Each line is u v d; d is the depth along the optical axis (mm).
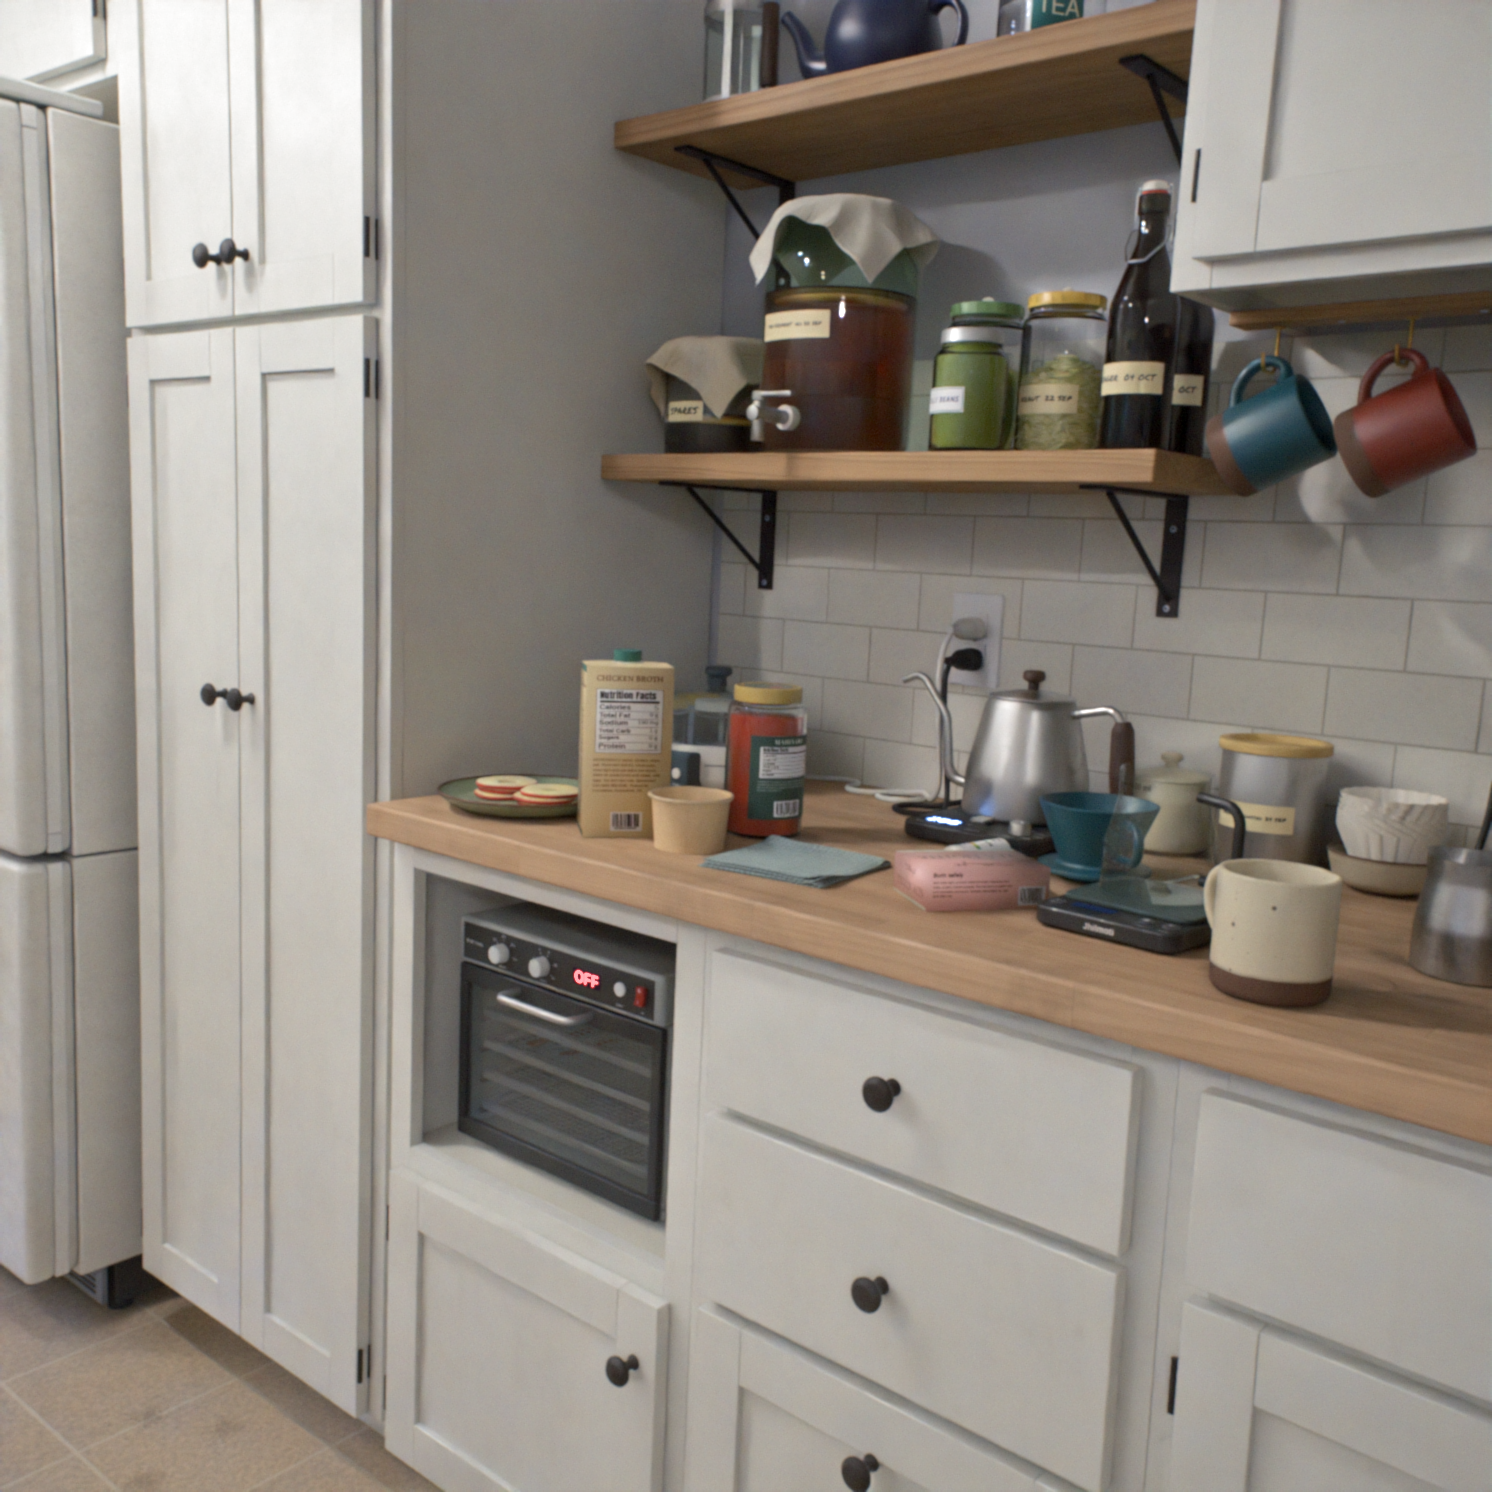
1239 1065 1014
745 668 2076
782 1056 1315
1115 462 1416
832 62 1679
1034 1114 1148
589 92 1824
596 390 1895
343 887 1768
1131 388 1441
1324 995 1056
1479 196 1130
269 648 1845
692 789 1542
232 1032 1968
